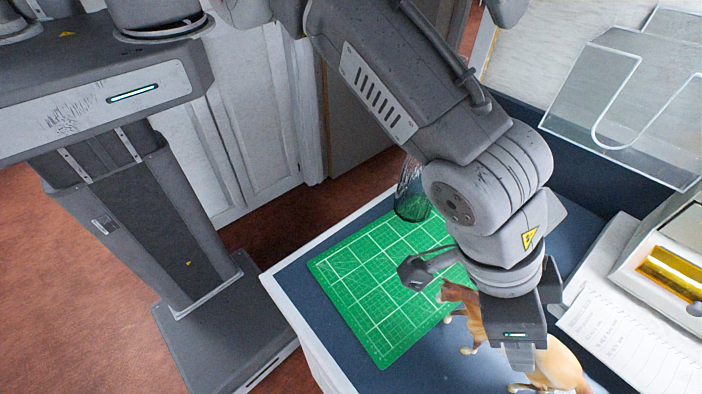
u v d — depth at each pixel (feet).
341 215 5.693
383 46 0.610
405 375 1.429
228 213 5.304
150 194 2.514
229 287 3.857
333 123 5.348
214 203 4.976
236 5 0.780
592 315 1.475
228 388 3.212
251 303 3.715
